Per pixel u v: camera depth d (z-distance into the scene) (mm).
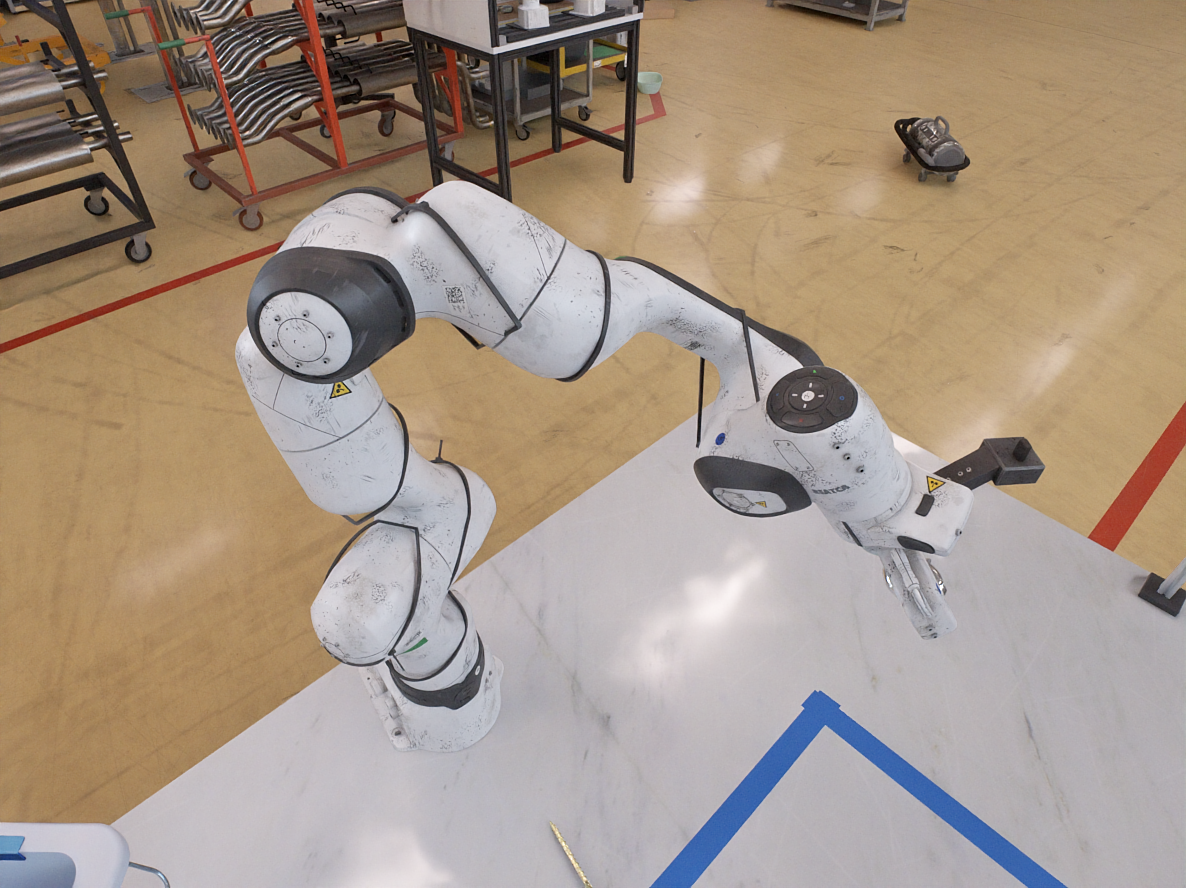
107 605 2179
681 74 5894
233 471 2595
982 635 1119
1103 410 2861
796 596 1172
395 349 3129
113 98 5540
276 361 541
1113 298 3470
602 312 581
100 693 1971
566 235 3875
